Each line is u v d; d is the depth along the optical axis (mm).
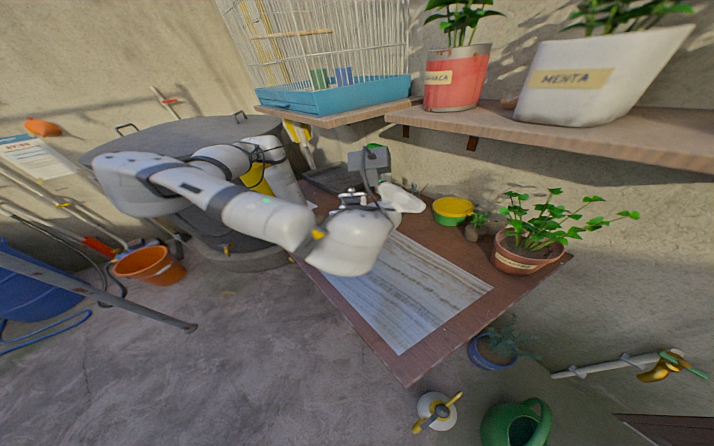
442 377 985
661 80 325
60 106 1255
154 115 1473
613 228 478
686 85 312
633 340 595
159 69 1358
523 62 426
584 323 680
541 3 366
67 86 1224
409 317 482
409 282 554
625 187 424
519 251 505
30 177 1365
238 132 1037
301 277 1527
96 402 1049
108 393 1074
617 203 447
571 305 676
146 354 1209
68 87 1228
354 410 925
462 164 666
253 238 1414
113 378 1127
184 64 1398
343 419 906
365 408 927
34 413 1039
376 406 928
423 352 425
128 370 1151
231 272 1635
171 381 1088
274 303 1383
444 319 470
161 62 1344
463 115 414
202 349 1198
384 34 603
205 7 1298
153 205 319
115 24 1179
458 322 463
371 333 464
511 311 914
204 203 273
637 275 497
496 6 407
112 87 1308
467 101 423
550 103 303
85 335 1342
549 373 956
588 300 624
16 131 1232
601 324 639
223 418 950
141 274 1408
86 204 1582
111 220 1718
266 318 1306
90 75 1241
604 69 249
